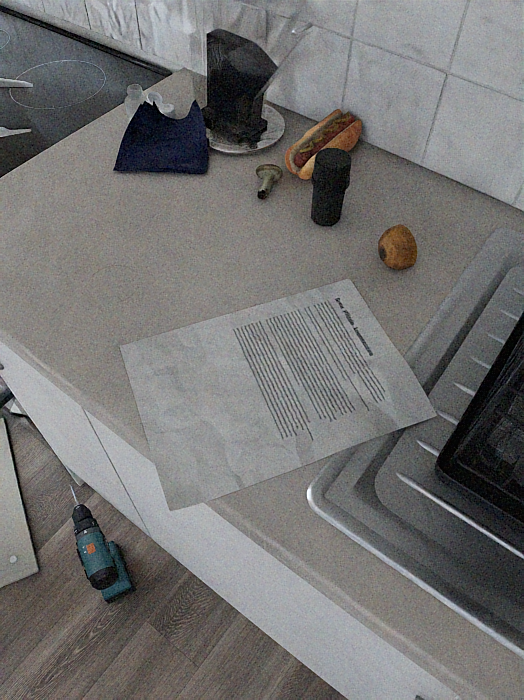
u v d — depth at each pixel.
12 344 0.631
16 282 0.675
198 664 1.213
